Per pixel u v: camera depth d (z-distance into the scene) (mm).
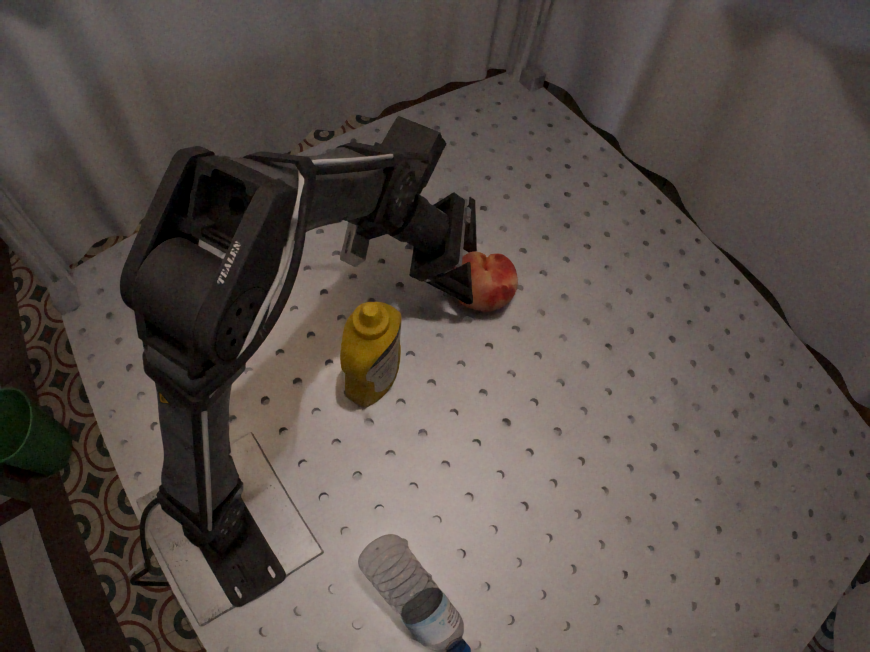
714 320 781
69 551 1244
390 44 827
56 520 1280
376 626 553
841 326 704
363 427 665
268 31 662
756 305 811
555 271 799
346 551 592
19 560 1207
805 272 732
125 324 706
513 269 711
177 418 372
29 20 446
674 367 736
